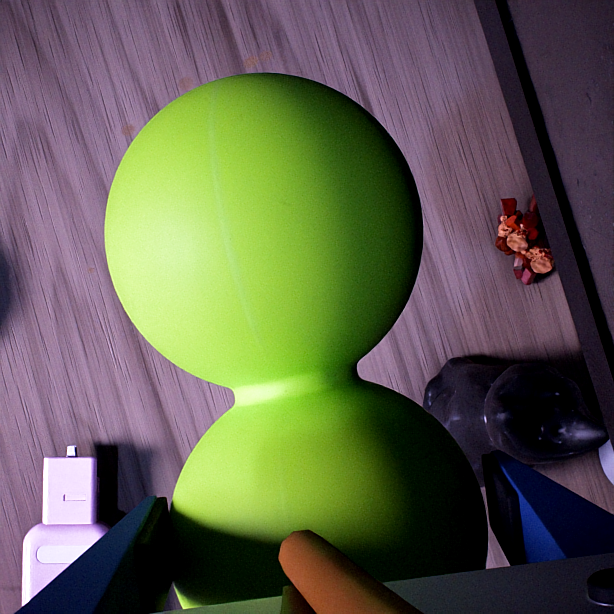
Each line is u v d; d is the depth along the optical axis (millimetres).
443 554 220
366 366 491
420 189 500
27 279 484
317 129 222
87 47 494
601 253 274
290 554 129
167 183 220
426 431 231
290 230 215
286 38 501
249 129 219
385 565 214
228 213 215
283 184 215
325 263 217
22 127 489
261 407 232
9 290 483
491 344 496
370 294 225
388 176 227
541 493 206
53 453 478
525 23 280
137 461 481
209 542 221
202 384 485
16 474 476
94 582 189
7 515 475
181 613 135
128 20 497
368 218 221
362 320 227
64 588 188
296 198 215
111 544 210
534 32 276
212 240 216
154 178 222
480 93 506
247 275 216
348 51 503
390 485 218
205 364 230
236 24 500
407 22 506
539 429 388
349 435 222
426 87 504
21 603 472
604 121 250
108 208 235
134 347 485
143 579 213
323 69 501
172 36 497
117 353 484
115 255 231
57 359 482
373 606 87
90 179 489
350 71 502
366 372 491
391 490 218
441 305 496
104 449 480
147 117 494
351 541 213
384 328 236
